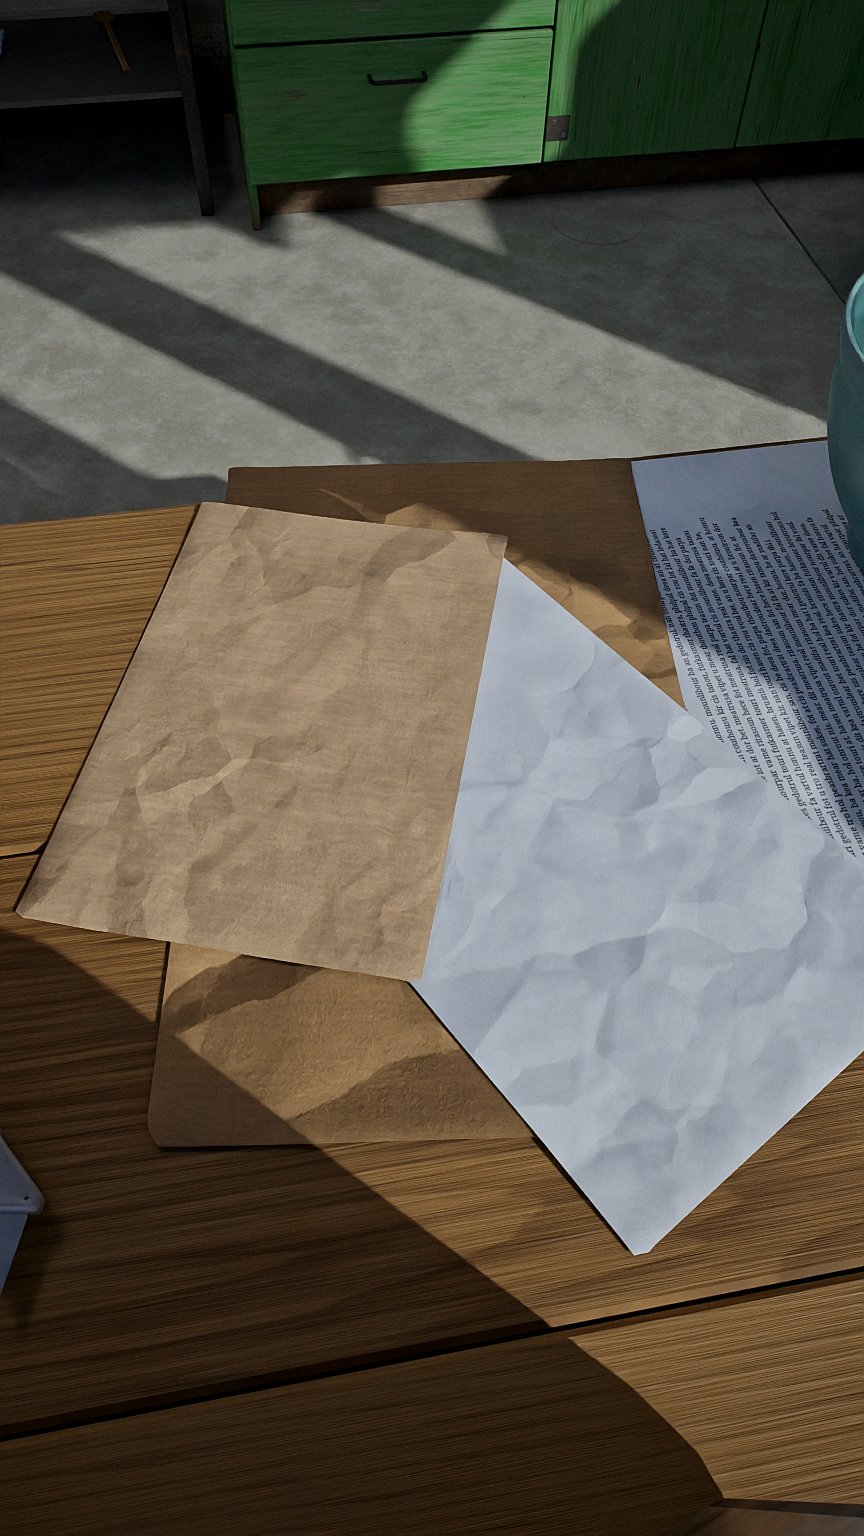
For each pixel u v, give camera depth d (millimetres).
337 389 1996
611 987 358
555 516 500
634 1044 346
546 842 391
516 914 374
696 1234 314
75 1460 280
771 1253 311
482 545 483
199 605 462
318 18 2022
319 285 2210
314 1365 294
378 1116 332
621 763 413
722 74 2229
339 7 2014
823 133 2366
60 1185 321
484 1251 311
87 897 377
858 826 399
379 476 516
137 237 2319
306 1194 320
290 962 364
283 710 426
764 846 391
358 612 459
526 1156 327
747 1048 345
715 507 506
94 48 2298
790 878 384
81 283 2208
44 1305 302
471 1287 305
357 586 469
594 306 2170
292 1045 346
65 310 2148
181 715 425
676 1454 282
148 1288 305
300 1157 327
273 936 367
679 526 498
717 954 365
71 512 1787
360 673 438
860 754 419
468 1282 306
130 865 385
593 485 513
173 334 2100
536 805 401
